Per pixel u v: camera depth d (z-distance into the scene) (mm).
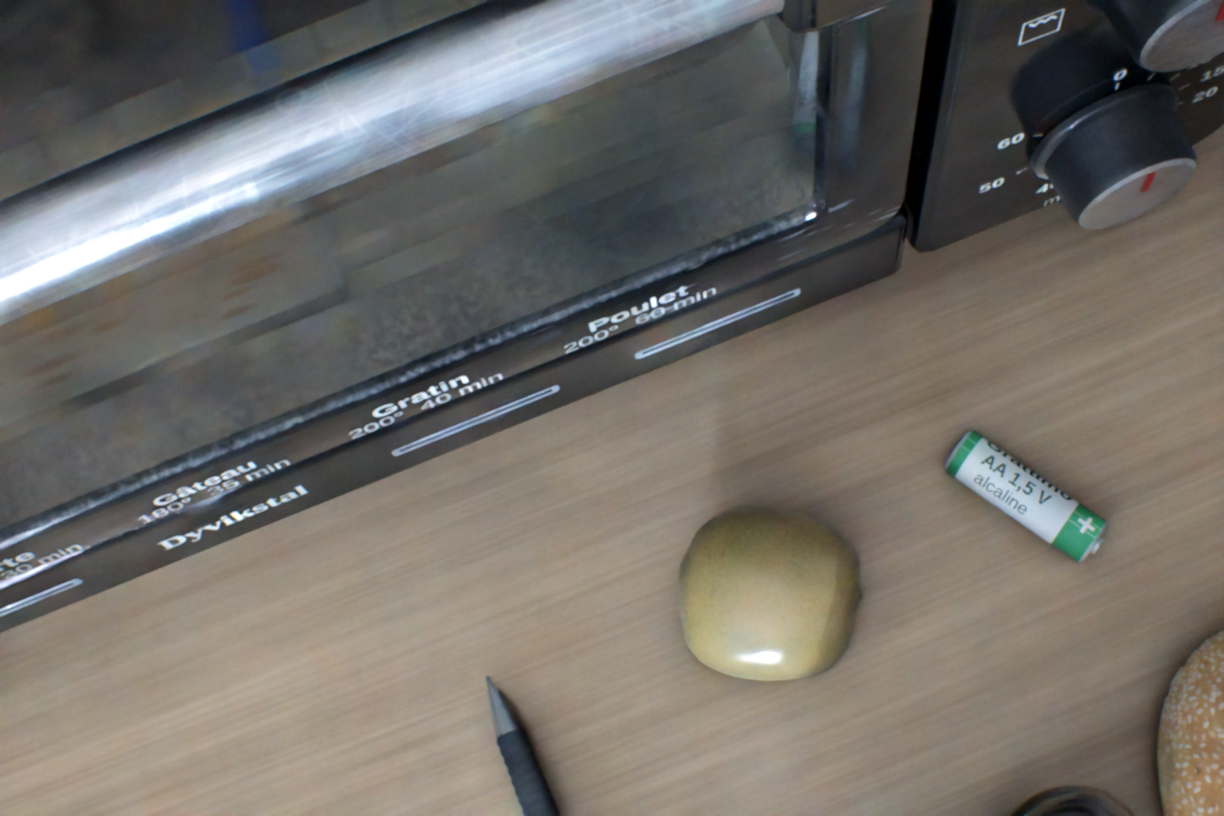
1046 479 530
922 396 540
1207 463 527
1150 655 512
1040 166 472
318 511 546
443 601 535
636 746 518
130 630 540
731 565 491
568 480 542
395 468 516
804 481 536
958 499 530
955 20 387
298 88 258
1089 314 543
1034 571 522
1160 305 542
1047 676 513
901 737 512
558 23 257
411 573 538
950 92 418
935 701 514
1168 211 550
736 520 501
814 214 461
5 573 472
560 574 534
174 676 535
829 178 442
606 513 538
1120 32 385
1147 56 381
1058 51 417
